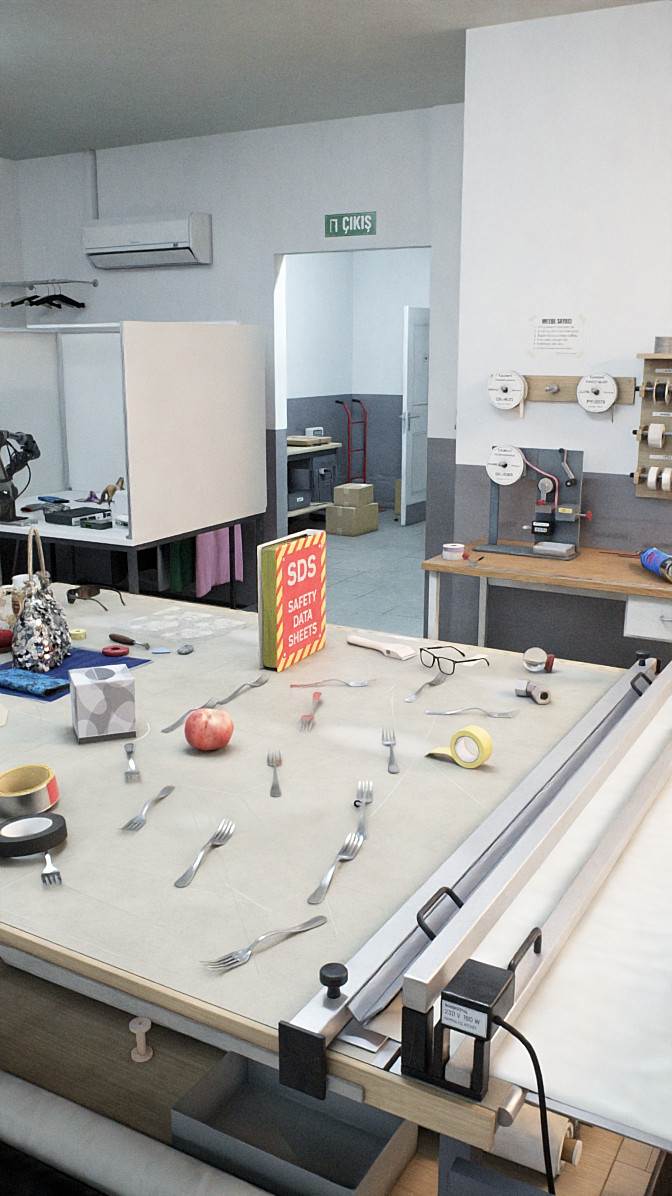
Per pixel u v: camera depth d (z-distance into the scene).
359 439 10.916
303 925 1.393
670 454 3.818
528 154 3.864
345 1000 1.183
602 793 1.814
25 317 6.836
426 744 2.044
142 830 1.676
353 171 5.459
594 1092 1.082
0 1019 2.343
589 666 2.544
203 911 1.434
